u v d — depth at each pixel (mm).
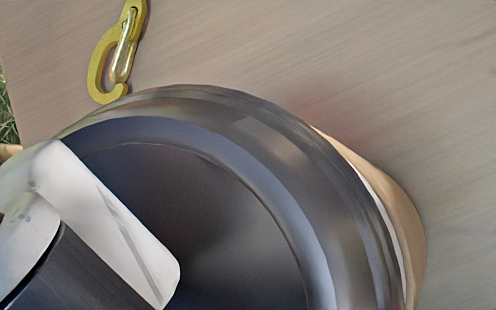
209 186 95
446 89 198
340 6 208
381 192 122
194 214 95
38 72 222
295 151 99
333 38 207
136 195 97
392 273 97
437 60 200
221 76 210
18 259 52
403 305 98
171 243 94
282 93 206
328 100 203
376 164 197
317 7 209
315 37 208
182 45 215
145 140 96
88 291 55
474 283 185
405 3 205
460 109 196
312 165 99
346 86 203
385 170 196
